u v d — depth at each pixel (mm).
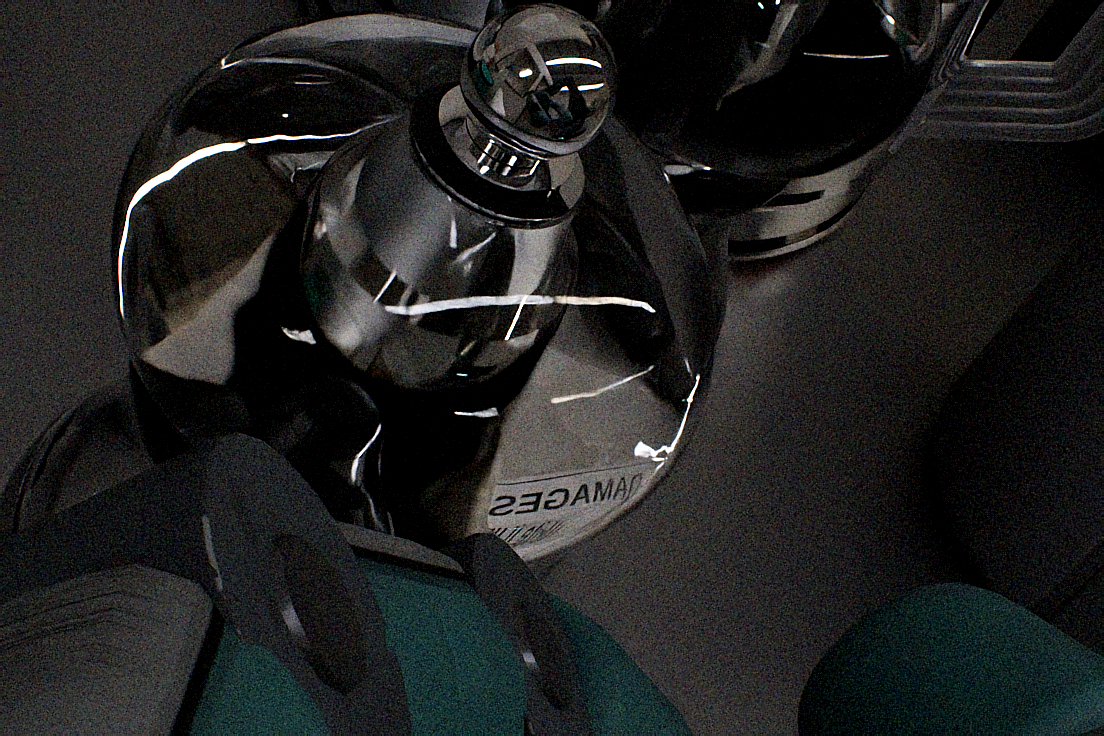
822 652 308
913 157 404
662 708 137
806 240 364
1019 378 323
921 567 330
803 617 311
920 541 333
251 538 90
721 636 301
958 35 335
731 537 315
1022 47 438
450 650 107
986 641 145
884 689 145
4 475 264
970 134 371
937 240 389
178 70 328
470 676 109
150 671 77
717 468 324
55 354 281
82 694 75
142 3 334
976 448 329
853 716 146
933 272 382
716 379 337
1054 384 314
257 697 82
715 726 290
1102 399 306
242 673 82
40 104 310
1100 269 310
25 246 291
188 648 80
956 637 146
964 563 335
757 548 316
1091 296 310
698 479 320
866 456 341
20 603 84
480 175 169
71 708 74
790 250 362
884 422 348
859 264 373
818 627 311
